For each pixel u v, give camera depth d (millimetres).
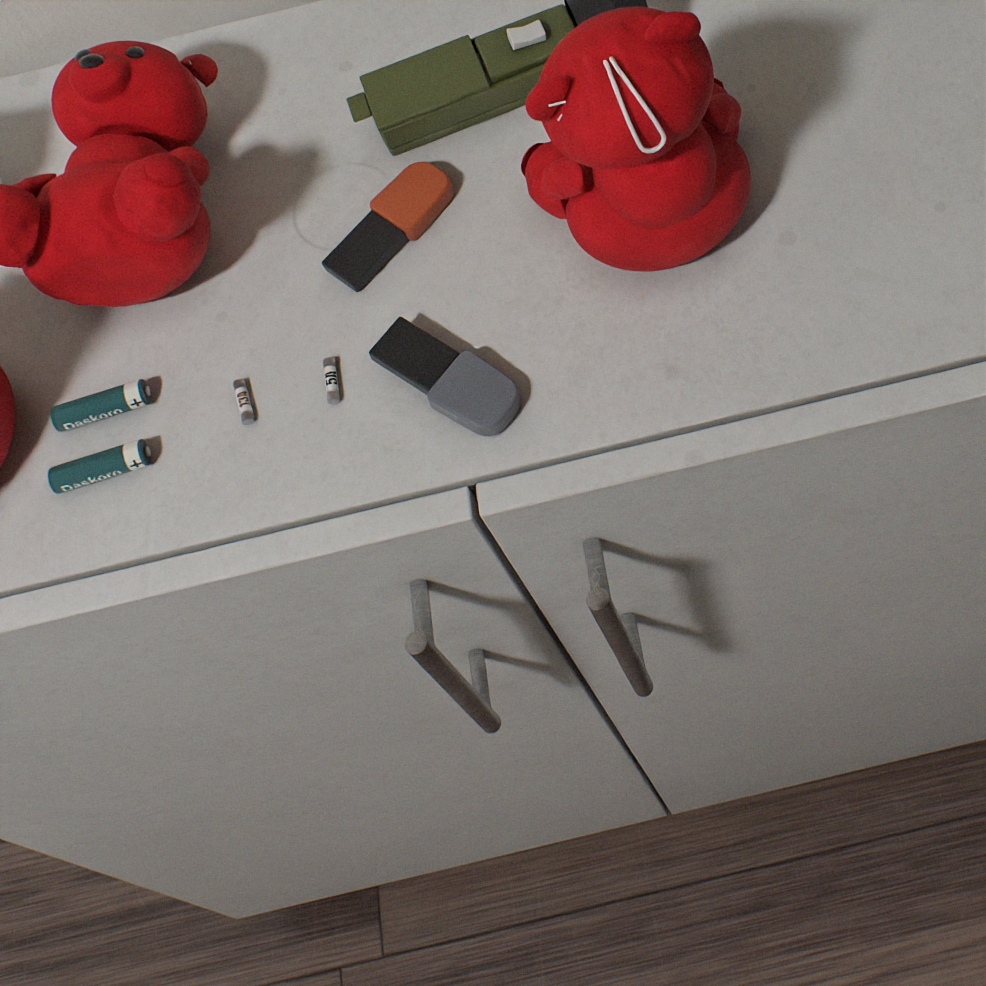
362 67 860
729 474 713
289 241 797
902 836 1380
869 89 801
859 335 719
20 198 718
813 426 698
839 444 710
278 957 1396
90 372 768
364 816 1123
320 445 726
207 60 823
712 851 1396
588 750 1093
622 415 713
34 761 863
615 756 1123
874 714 1176
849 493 766
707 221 719
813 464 724
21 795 911
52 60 917
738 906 1366
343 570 717
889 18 826
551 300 754
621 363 729
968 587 943
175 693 814
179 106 789
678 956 1350
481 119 821
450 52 818
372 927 1399
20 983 1414
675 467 696
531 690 941
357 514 705
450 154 815
